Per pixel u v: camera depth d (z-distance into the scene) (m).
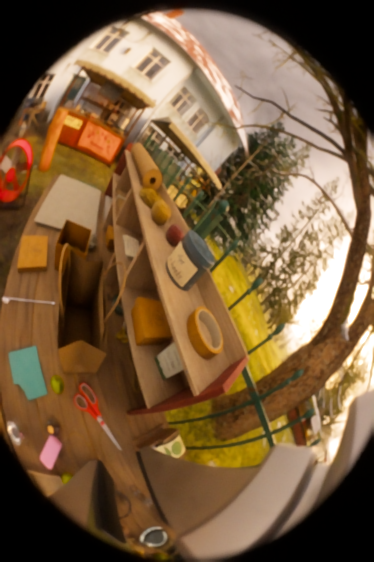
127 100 2.919
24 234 0.263
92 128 2.014
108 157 2.934
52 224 0.401
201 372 0.228
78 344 0.191
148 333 0.327
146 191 0.420
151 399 0.290
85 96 1.788
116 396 0.358
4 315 0.125
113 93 1.543
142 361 0.333
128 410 0.358
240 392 1.557
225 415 1.430
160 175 0.492
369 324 0.466
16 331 0.160
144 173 0.464
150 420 0.389
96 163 2.712
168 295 0.276
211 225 0.722
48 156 1.018
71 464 0.113
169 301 0.269
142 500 0.160
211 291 0.365
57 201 0.459
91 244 0.539
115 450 0.243
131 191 0.469
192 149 3.645
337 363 0.713
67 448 0.138
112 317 0.507
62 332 0.300
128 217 0.545
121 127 2.514
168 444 0.292
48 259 0.356
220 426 1.390
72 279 0.295
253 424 1.184
